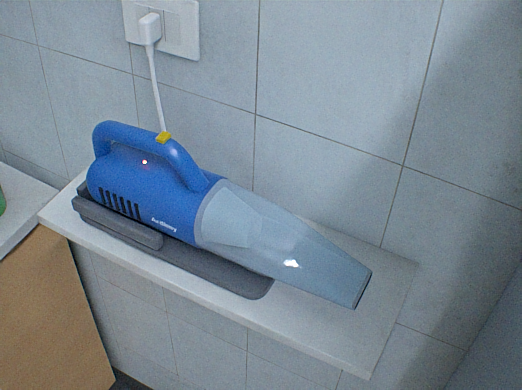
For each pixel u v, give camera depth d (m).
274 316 0.681
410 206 0.695
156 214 0.699
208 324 1.149
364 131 0.659
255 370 1.183
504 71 0.524
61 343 1.261
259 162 0.777
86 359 1.397
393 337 0.880
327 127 0.682
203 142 0.806
